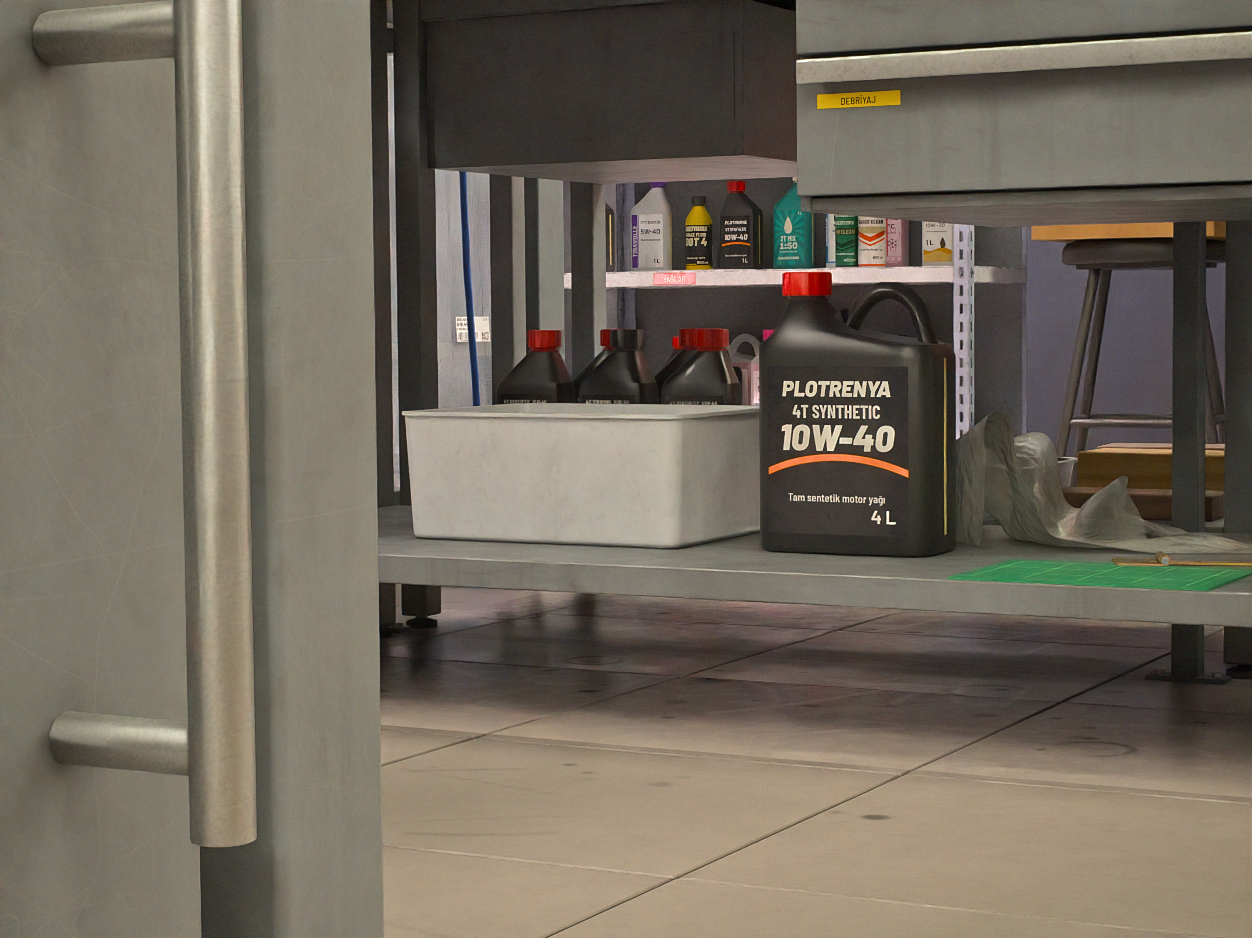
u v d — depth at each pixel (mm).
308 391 526
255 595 521
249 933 527
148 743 439
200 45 424
